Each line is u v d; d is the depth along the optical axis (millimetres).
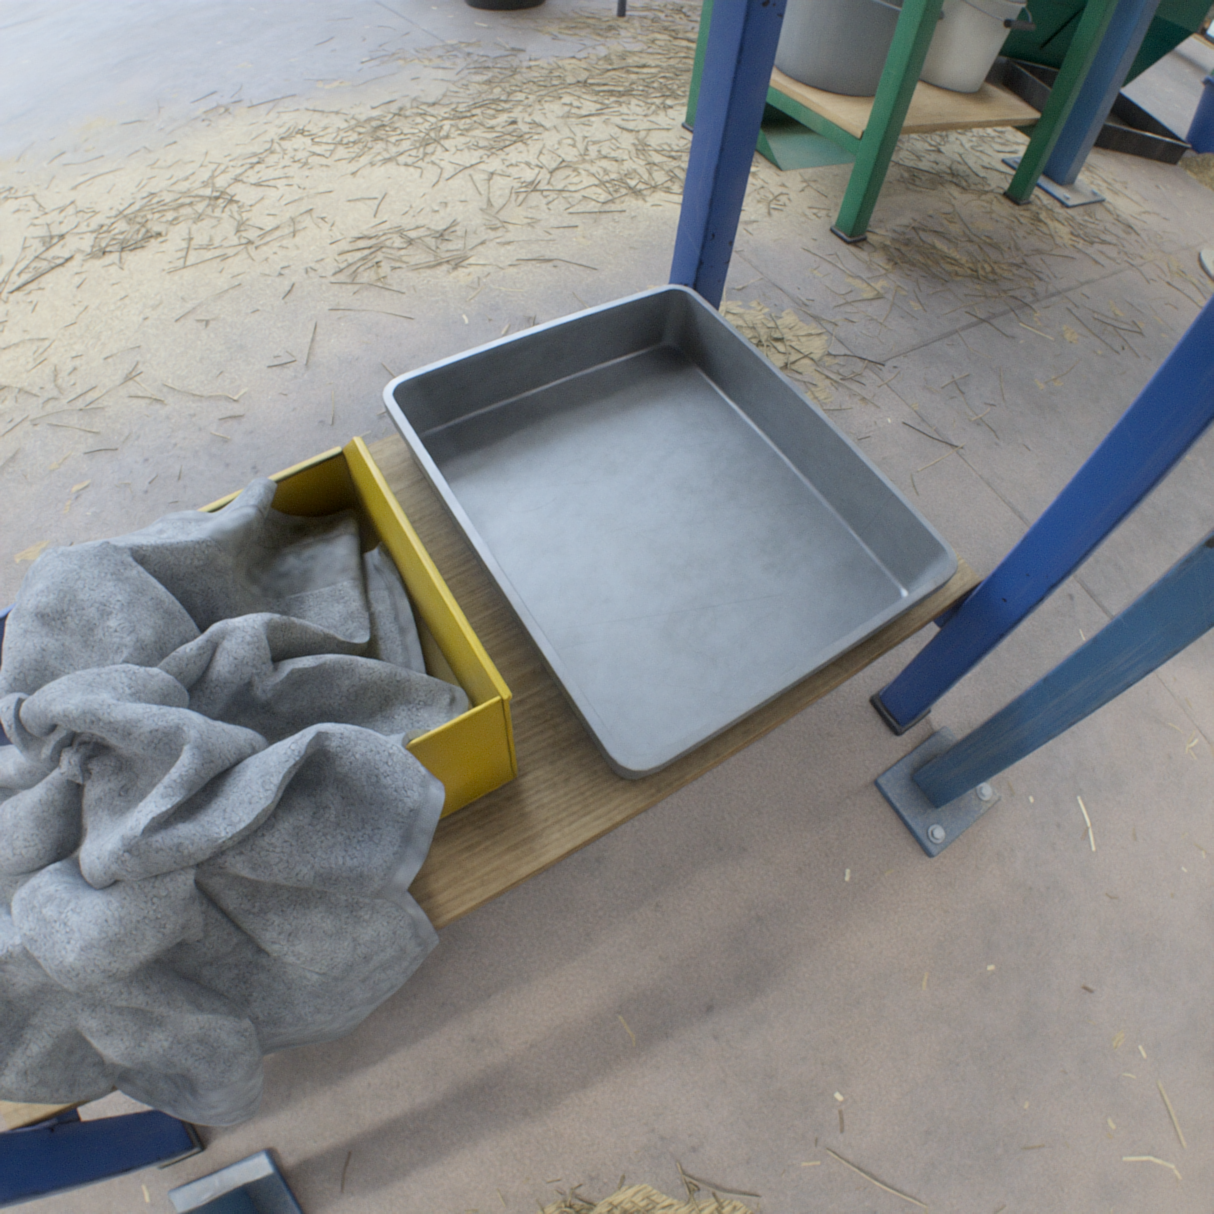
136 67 1465
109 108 1318
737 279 1016
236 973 348
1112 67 1085
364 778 287
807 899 590
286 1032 363
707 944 567
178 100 1318
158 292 935
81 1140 316
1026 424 917
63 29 1780
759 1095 506
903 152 1331
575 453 570
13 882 286
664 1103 500
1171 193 1518
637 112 1301
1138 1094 497
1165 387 316
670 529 539
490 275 979
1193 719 702
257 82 1356
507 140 1201
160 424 805
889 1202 460
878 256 1092
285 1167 446
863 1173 468
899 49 822
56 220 1049
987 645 521
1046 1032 532
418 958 402
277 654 389
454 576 507
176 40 1569
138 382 837
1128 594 784
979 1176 468
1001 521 822
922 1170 473
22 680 293
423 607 447
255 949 350
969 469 860
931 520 812
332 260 981
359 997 384
